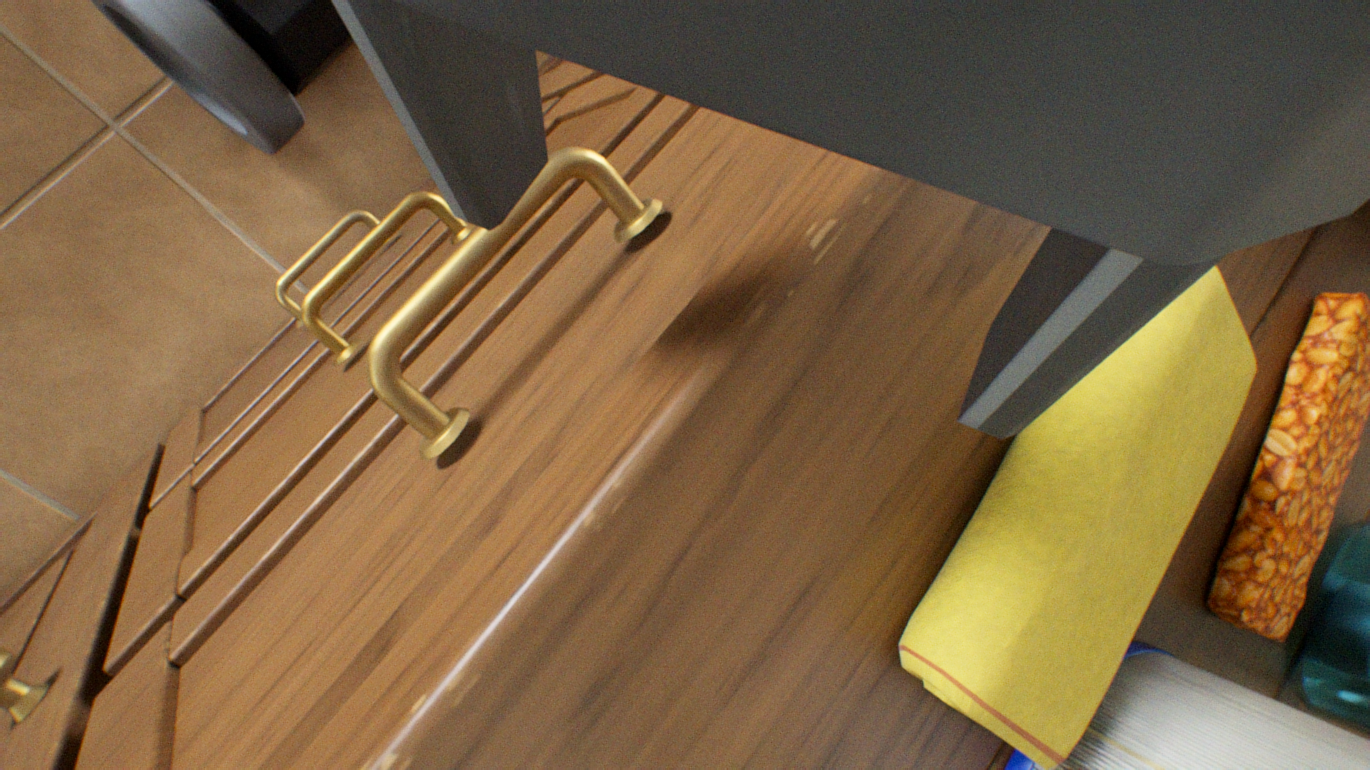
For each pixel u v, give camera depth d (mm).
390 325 230
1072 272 82
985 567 168
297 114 718
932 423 174
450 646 130
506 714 130
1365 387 267
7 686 333
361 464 292
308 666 208
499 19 66
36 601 553
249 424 481
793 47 55
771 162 245
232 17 672
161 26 611
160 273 800
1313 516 262
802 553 159
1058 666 174
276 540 283
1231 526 263
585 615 135
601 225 316
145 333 802
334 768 127
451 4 67
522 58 120
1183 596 253
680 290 207
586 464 144
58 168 745
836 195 154
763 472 150
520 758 133
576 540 132
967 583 168
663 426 138
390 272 538
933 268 166
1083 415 174
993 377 102
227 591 278
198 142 798
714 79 61
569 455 150
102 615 383
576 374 228
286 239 855
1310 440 251
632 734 144
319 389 449
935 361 171
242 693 224
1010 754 214
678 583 144
